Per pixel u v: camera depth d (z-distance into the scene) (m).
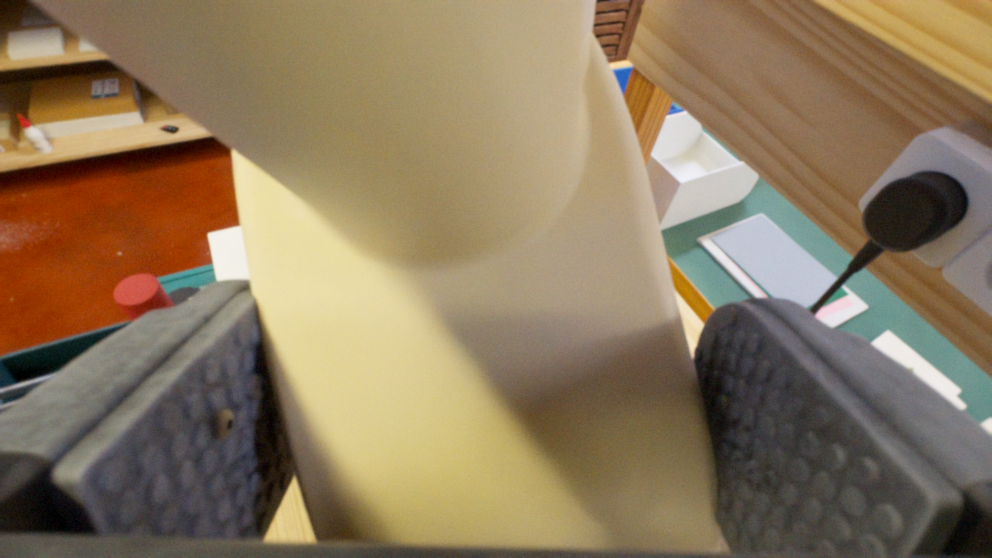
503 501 0.079
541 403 0.079
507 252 0.079
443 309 0.078
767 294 0.725
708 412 0.091
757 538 0.073
